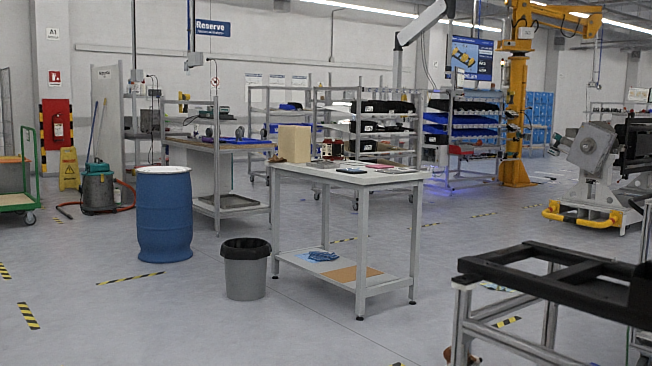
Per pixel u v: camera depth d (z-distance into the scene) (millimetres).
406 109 7131
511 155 9202
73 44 9463
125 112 10172
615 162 6097
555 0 9923
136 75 6396
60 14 8868
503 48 8854
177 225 4496
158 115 6825
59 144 9109
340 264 3926
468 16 15735
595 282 1767
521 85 9021
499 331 1668
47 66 8855
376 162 6929
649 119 6160
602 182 5905
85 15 9518
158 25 10332
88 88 9714
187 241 4607
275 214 4086
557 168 11863
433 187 8340
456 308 1765
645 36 21593
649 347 2641
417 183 3561
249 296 3689
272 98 12079
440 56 14564
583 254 1917
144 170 4515
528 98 17199
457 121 8255
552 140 18531
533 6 8917
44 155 9000
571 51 19410
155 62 10393
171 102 6014
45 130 8948
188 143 5837
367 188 3289
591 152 5795
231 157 6326
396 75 8254
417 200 3578
